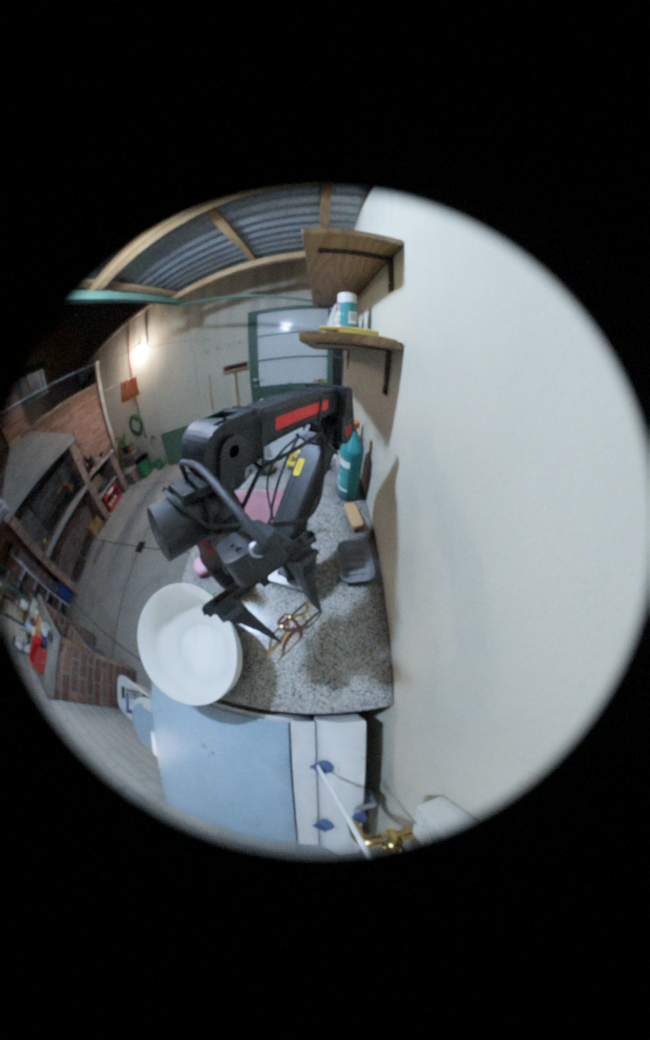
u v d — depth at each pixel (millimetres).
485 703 73
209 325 1142
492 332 56
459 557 199
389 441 439
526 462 87
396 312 214
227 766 115
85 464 1272
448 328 114
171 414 2011
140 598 1143
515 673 60
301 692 312
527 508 93
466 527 188
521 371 53
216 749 151
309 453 363
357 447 553
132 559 1393
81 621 635
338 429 341
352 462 578
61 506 774
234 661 333
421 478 300
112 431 1756
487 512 150
